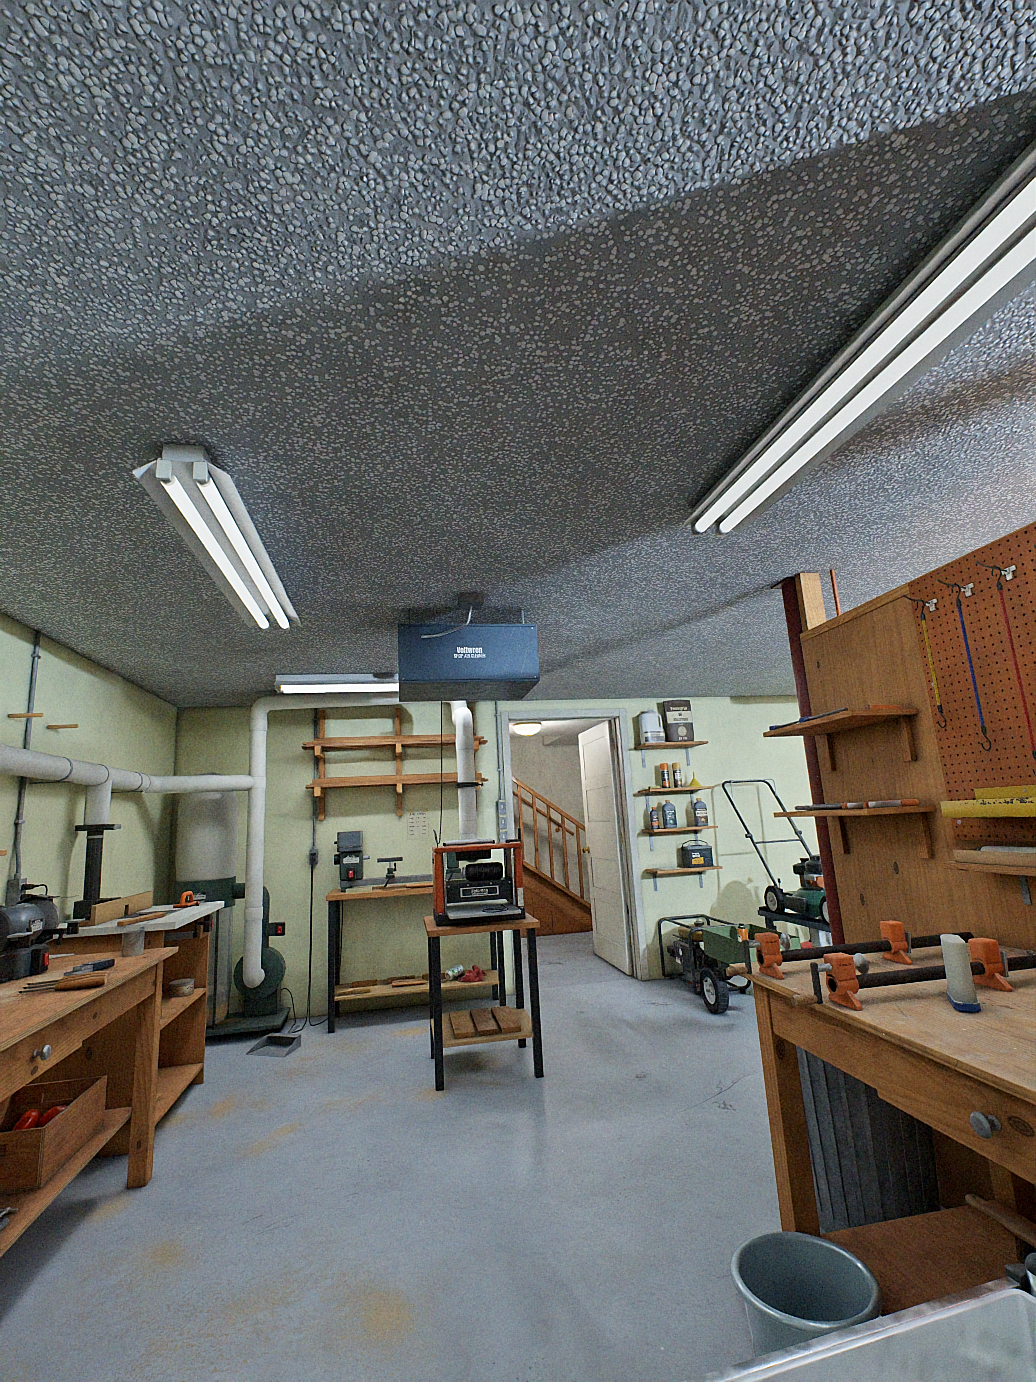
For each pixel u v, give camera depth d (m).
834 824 2.393
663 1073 3.084
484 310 1.186
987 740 1.764
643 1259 1.806
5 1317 1.720
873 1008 1.278
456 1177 2.278
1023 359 1.403
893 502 2.046
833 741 2.423
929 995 1.341
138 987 2.312
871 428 1.632
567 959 5.674
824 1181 1.876
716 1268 1.755
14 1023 1.593
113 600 2.505
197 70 0.791
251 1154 2.524
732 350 1.326
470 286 1.132
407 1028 3.988
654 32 0.778
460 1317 1.632
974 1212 1.614
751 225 1.043
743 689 5.140
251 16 0.741
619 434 1.597
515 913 3.164
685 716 5.170
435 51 0.785
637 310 1.207
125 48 0.765
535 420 1.522
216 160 0.897
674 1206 2.041
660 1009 4.087
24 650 2.723
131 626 2.819
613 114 0.867
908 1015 1.225
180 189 0.934
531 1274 1.772
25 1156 1.883
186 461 1.531
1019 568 1.666
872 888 2.236
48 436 1.481
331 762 4.733
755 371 1.394
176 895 4.055
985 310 1.159
